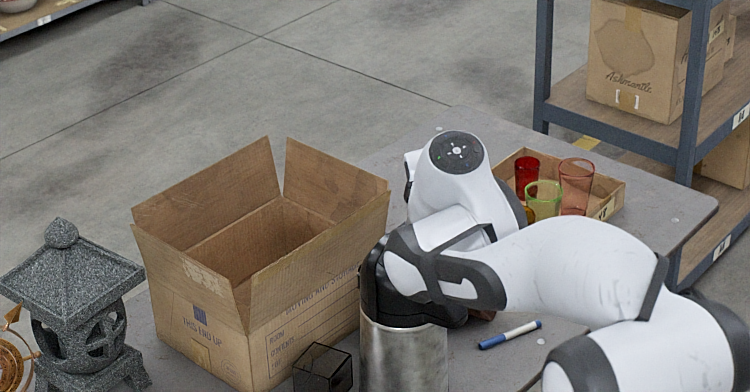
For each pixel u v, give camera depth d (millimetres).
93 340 1963
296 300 2030
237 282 2340
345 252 2076
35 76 5016
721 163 3540
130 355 2059
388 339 1868
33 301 1917
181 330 2136
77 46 5259
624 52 3053
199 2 5597
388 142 4264
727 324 1042
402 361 1880
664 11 2941
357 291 2155
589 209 2476
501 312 2200
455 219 1398
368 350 1913
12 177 4261
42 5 5343
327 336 2132
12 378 1937
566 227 1163
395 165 2722
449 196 1425
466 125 2860
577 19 5078
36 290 1931
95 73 4992
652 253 1094
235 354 2021
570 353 1028
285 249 2416
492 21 5131
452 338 2146
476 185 1394
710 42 3088
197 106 4643
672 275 3089
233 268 2319
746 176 3499
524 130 2813
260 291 1929
